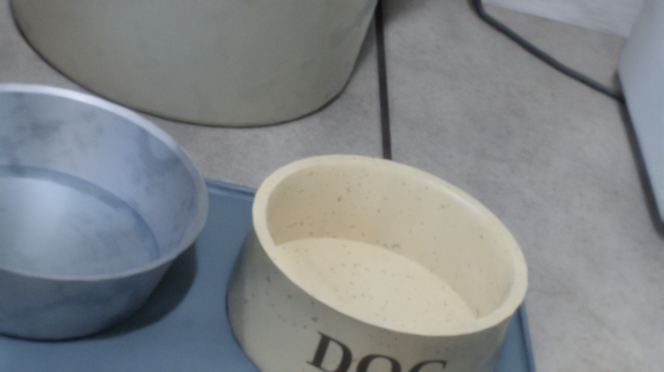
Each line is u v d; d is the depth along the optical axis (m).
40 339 0.833
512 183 1.092
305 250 0.945
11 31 1.082
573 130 1.175
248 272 0.861
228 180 1.006
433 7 1.279
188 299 0.894
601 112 1.209
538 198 1.085
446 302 0.940
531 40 1.277
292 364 0.840
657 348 0.979
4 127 0.917
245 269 0.865
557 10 1.313
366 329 0.815
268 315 0.844
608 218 1.088
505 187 1.086
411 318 0.918
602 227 1.076
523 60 1.245
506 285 0.880
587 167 1.136
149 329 0.864
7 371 0.809
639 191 1.128
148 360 0.844
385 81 1.167
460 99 1.169
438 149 1.103
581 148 1.156
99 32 1.016
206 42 1.004
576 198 1.098
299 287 0.821
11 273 0.785
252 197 0.988
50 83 1.042
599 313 0.993
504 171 1.102
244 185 1.007
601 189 1.116
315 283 0.921
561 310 0.986
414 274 0.954
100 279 0.791
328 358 0.829
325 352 0.827
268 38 1.012
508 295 0.863
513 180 1.096
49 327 0.822
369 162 0.933
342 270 0.938
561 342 0.959
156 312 0.877
